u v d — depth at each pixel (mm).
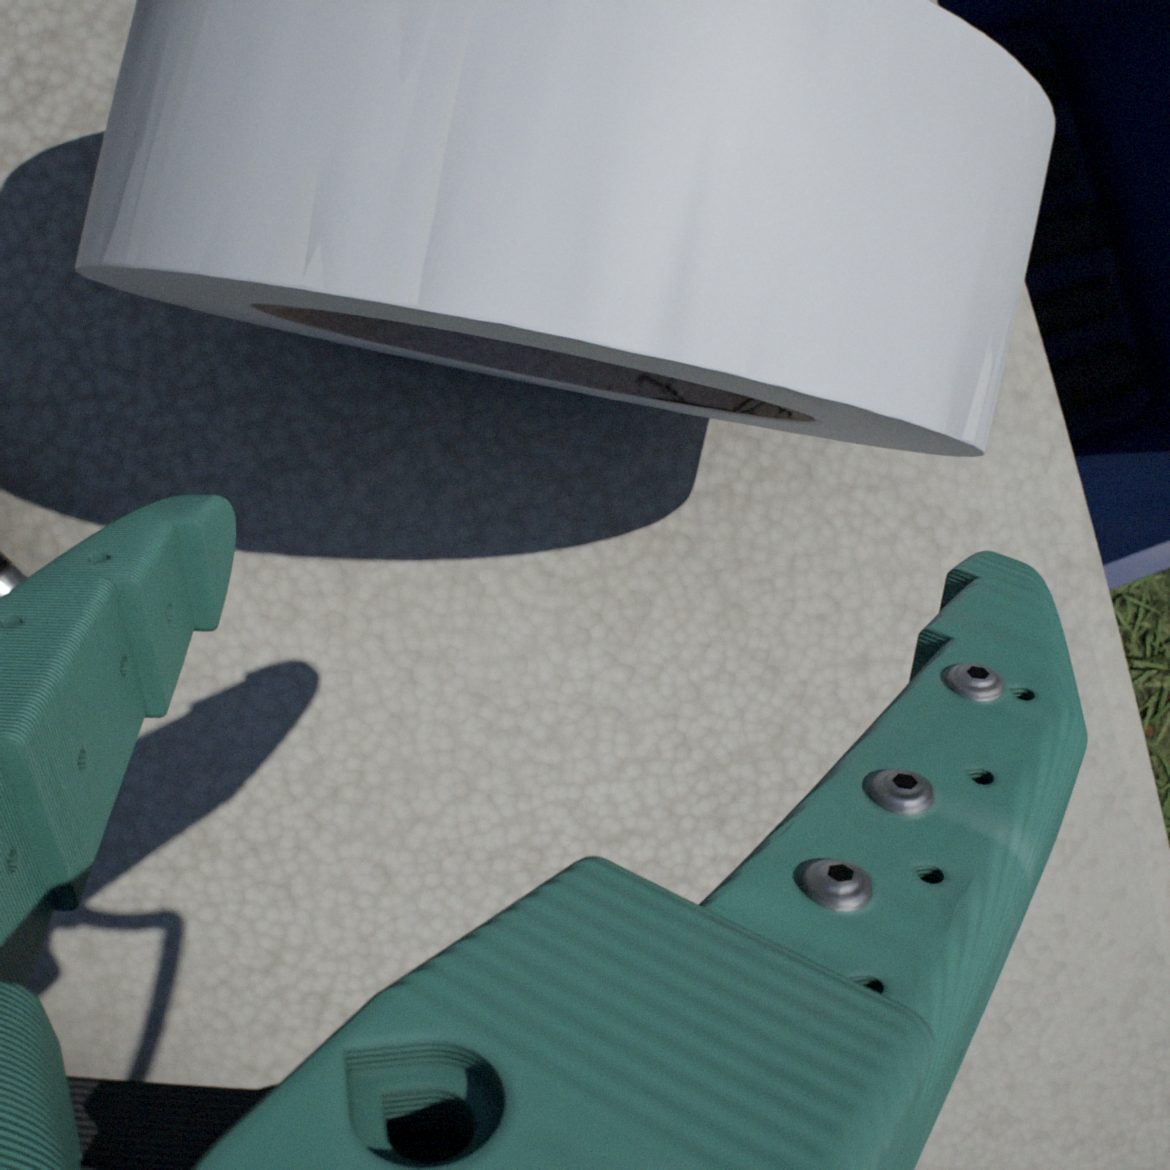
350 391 226
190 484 224
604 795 244
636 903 59
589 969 54
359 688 234
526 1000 51
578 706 241
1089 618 257
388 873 240
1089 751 261
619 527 238
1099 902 266
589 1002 52
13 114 210
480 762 240
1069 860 264
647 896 59
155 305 219
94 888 231
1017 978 265
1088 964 268
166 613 107
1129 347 1001
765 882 74
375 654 234
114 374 219
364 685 234
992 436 248
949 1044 67
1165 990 273
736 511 241
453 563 234
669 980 54
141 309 218
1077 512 254
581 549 237
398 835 239
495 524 234
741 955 56
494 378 230
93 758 96
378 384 227
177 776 230
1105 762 262
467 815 241
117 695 101
